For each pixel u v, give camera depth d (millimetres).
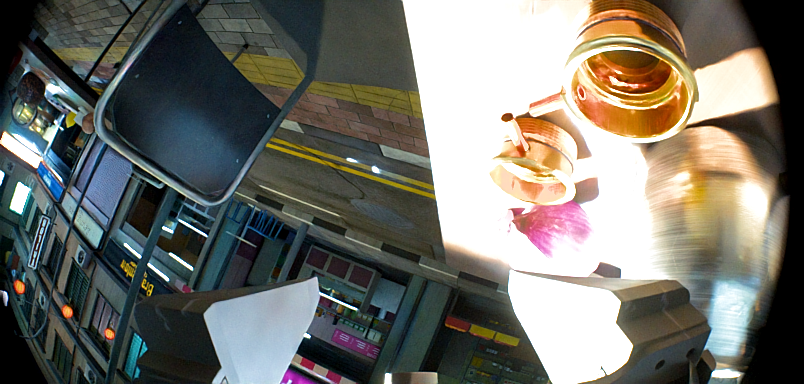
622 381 61
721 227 95
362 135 2218
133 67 455
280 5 594
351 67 717
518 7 123
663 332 63
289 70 1790
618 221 246
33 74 831
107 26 1959
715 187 101
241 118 713
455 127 230
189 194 662
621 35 82
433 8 143
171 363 80
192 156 649
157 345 83
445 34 156
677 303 71
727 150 101
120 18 1778
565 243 214
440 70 182
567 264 214
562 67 107
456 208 373
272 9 612
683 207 114
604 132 126
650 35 82
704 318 61
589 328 85
